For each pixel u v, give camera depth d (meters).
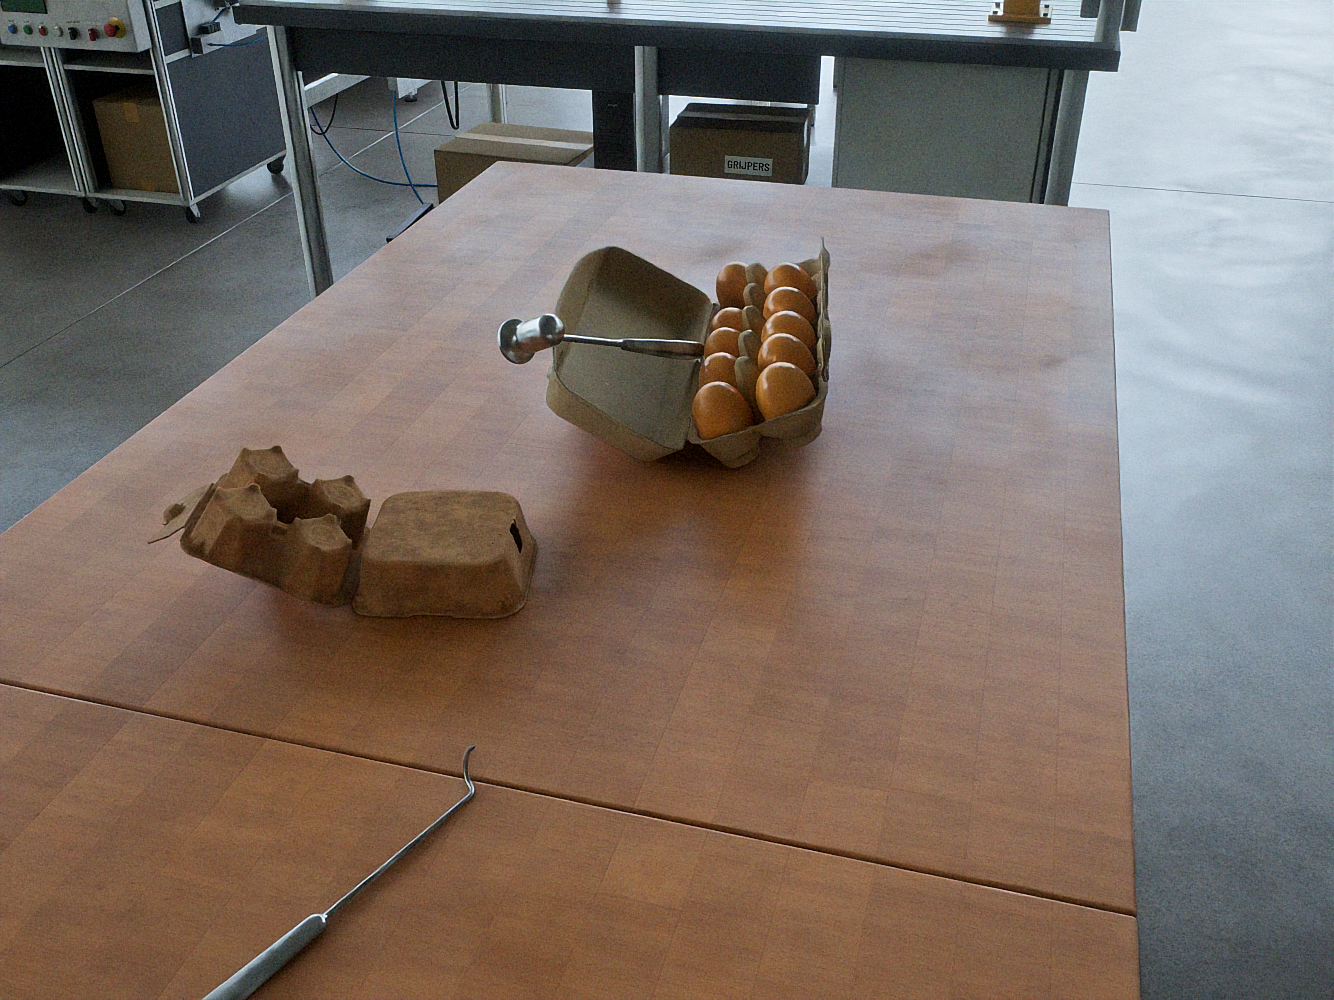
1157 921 1.765
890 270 1.290
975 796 0.661
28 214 4.347
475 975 0.569
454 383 1.078
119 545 0.869
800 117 2.949
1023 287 1.249
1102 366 1.097
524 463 0.961
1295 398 3.109
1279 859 1.859
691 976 0.568
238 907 0.603
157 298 3.703
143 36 3.829
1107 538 0.867
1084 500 0.910
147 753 0.693
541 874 0.619
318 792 0.667
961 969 0.570
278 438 0.997
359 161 4.842
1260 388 3.157
